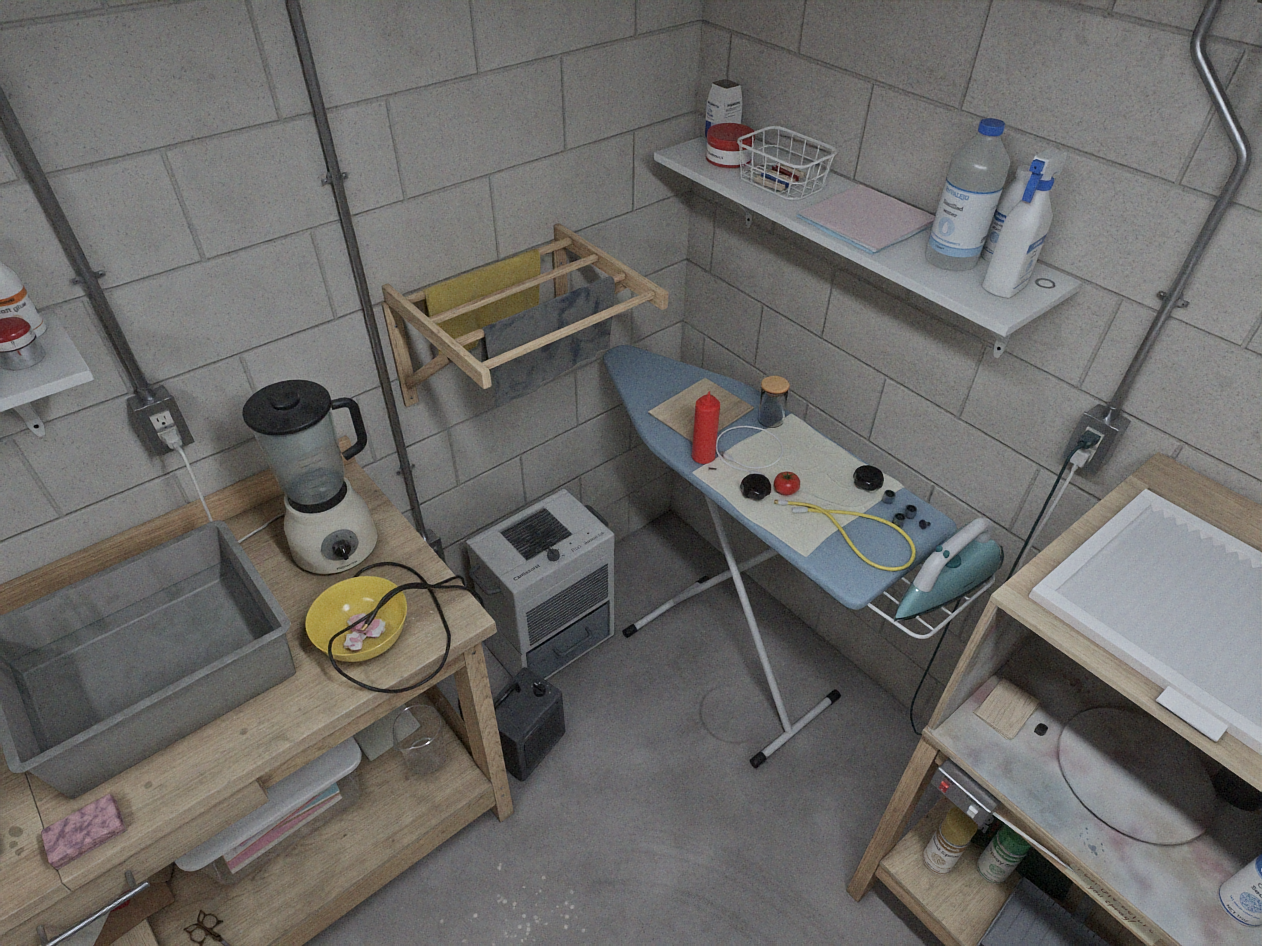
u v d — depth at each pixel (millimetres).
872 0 1606
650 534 2991
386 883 2008
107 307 1437
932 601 1661
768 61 1855
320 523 1642
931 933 2054
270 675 1507
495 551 2271
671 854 2178
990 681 1636
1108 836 1421
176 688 1359
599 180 2015
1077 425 1601
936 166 1652
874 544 1785
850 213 1680
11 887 1281
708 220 2233
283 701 1514
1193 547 1366
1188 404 1479
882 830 1853
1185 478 1491
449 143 1710
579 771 2339
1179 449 1526
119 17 1259
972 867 1917
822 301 2042
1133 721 1555
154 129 1365
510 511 2486
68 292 1414
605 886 2119
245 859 1918
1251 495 1465
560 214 1995
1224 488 1474
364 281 1723
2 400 1237
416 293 1775
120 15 1258
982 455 1872
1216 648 1215
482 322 1910
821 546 1779
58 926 1350
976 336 1750
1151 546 1364
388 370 1920
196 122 1398
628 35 1846
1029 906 1856
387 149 1633
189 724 1447
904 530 1816
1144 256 1427
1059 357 1627
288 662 1517
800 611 2712
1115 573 1310
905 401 1977
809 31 1742
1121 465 1626
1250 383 1388
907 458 2052
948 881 1894
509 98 1742
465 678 1779
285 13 1395
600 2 1757
